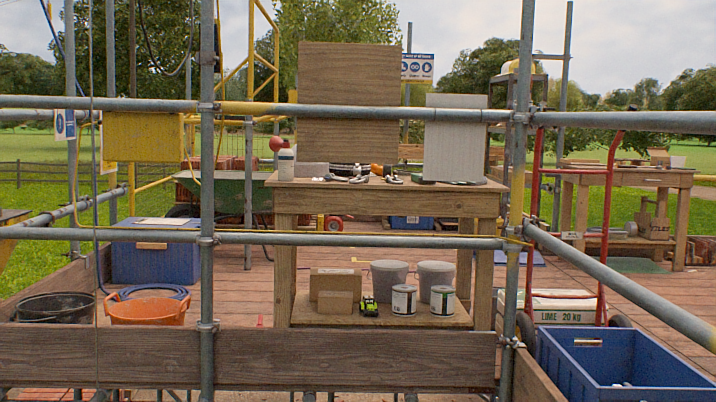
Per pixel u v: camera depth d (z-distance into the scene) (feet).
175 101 8.352
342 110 8.412
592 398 6.790
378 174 10.263
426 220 21.115
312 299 10.113
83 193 90.469
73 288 11.984
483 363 8.877
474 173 8.734
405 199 9.025
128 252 13.525
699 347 10.796
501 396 8.804
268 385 8.890
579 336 8.630
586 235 9.706
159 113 8.495
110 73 14.234
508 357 8.709
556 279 15.119
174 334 8.679
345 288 10.110
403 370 8.852
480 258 9.239
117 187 14.563
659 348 8.007
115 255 13.523
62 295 9.750
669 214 86.861
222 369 8.761
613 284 5.804
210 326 8.513
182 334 8.683
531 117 8.295
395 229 21.122
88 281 12.718
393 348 8.808
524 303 9.948
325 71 8.500
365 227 21.303
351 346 8.784
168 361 8.722
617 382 8.728
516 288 8.610
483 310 9.336
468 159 8.708
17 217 10.272
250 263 15.101
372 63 8.508
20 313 8.917
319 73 8.501
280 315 9.243
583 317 10.144
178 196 18.160
